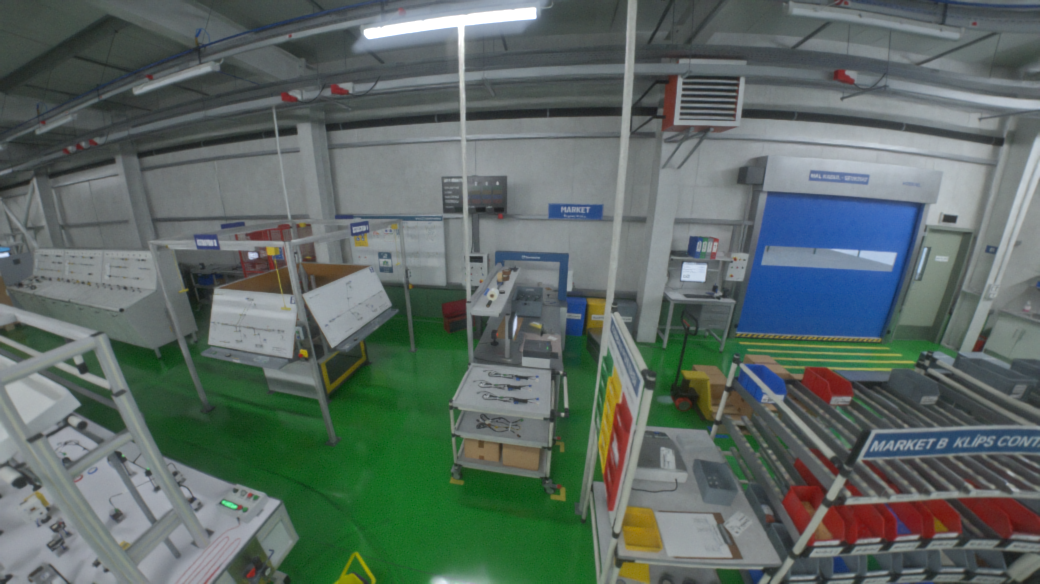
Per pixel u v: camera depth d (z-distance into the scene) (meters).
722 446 2.702
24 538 0.935
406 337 4.986
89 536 0.724
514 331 2.736
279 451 2.648
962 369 1.384
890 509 1.063
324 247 5.341
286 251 2.239
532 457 2.276
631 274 5.028
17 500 1.075
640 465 1.507
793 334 4.684
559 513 2.162
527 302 3.778
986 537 0.857
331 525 2.023
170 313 2.736
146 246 6.520
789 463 1.401
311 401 3.371
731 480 1.376
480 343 3.130
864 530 1.011
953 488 0.831
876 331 4.394
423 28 2.195
